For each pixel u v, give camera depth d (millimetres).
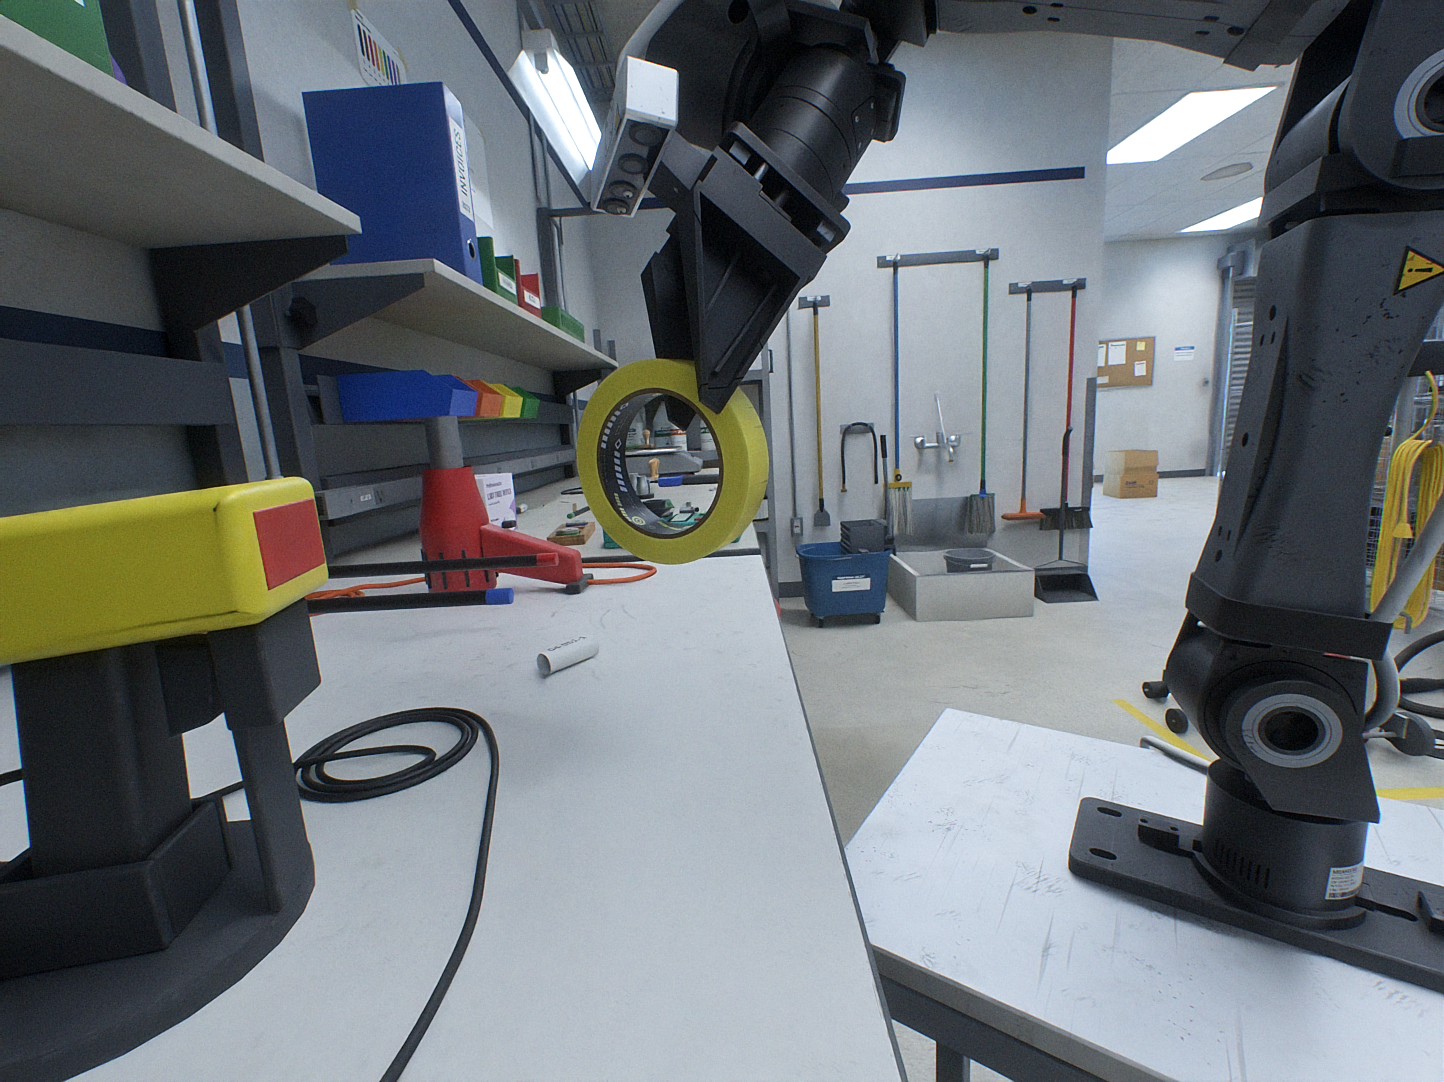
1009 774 473
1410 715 1823
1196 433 8362
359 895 266
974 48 3341
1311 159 276
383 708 454
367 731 412
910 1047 1093
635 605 678
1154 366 8216
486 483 1166
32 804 219
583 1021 203
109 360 650
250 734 232
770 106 326
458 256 1099
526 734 401
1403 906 320
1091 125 3399
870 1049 189
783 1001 206
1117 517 5881
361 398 1031
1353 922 308
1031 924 335
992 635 3041
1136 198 6280
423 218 1089
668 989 213
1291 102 305
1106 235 7622
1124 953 314
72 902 218
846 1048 189
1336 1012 278
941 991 309
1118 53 3627
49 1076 192
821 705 2413
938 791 457
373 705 460
